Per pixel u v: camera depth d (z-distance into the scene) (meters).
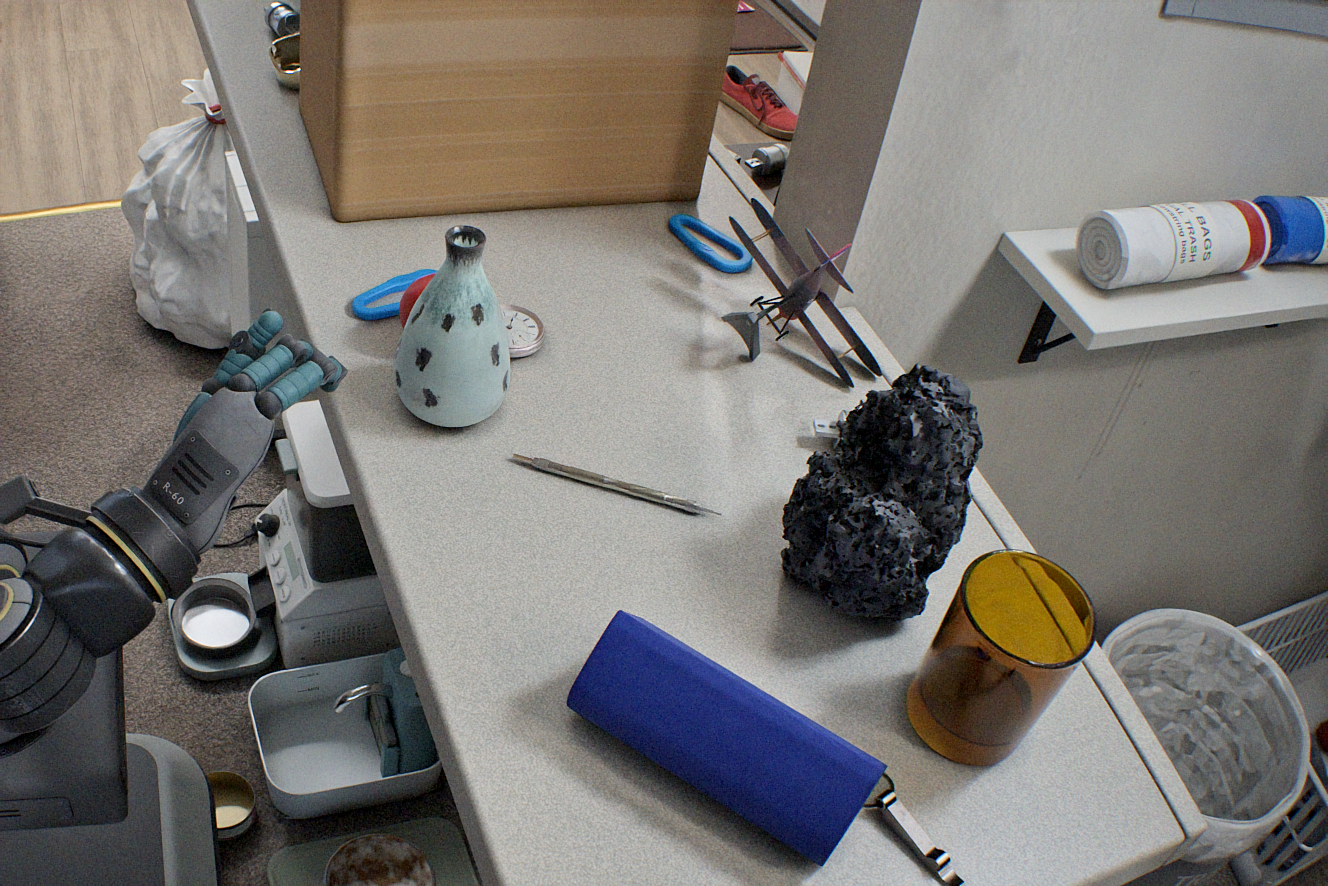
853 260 0.957
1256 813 1.346
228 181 1.959
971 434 0.684
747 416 0.890
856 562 0.704
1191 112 0.932
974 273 1.003
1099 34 0.852
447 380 0.823
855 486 0.718
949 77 0.851
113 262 2.505
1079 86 0.885
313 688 1.783
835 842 0.612
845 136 0.926
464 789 0.679
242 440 0.675
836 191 0.953
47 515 0.706
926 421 0.680
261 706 1.766
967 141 0.899
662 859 0.647
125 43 3.163
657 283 0.993
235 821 1.669
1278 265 0.993
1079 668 0.742
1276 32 0.888
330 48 0.957
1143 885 1.351
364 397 0.884
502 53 0.945
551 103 0.985
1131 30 0.855
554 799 0.671
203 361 2.309
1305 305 0.952
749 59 3.284
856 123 0.908
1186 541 1.461
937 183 0.922
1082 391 1.162
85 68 3.064
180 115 2.912
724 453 0.863
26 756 1.053
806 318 0.917
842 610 0.744
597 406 0.889
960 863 0.645
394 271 0.985
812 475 0.759
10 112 2.906
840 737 0.664
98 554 0.646
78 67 3.067
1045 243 0.971
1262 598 1.692
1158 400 1.214
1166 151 0.958
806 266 1.016
